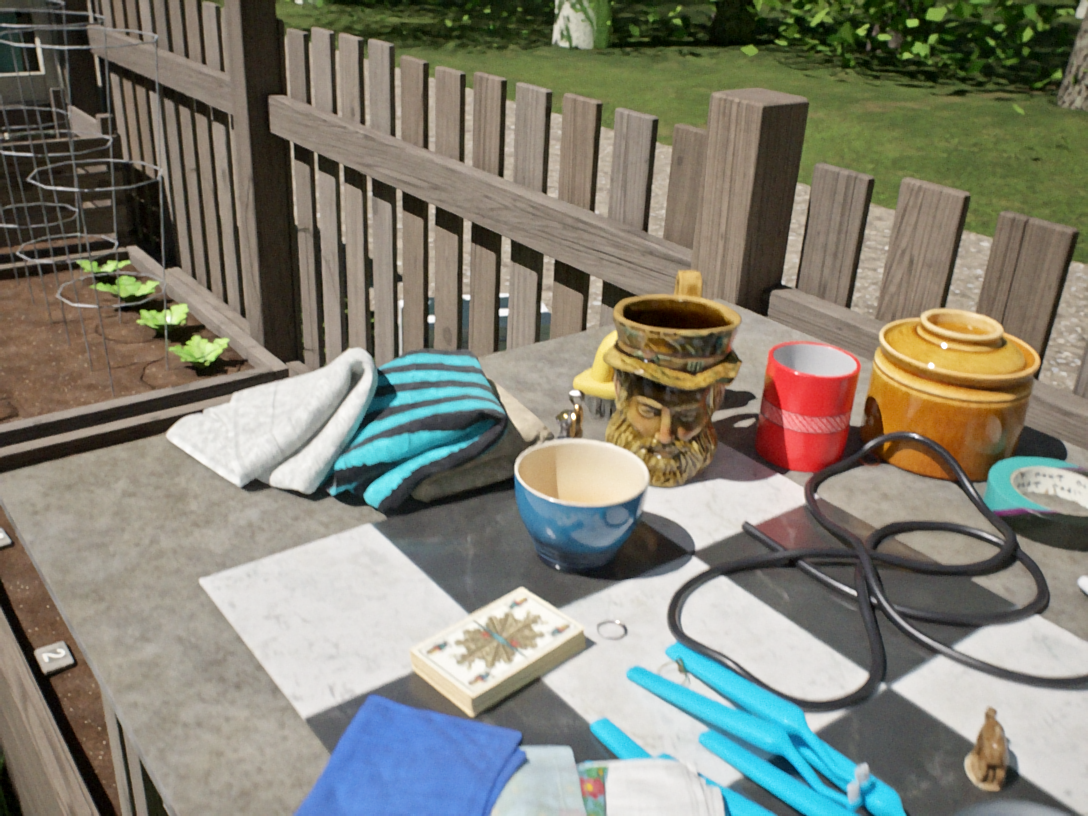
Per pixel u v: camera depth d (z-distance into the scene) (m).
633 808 0.551
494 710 0.639
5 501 0.831
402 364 0.957
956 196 1.148
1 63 3.539
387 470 0.847
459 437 0.863
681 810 0.546
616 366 0.864
